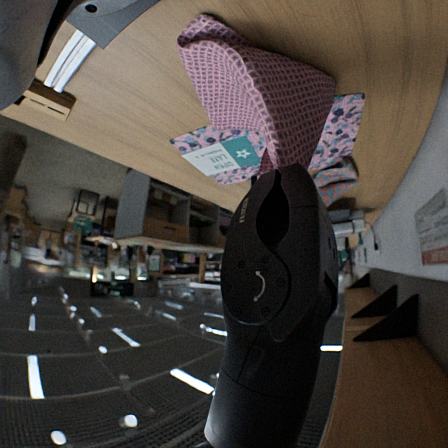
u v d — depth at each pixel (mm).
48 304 5001
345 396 189
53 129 226
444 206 194
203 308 9308
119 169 2034
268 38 134
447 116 121
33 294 5424
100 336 3888
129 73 168
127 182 1901
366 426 96
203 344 4542
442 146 163
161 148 335
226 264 115
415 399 89
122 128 267
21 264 5256
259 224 121
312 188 106
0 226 1672
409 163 317
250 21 116
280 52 150
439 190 206
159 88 200
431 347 185
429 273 261
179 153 355
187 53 136
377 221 855
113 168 1997
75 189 2499
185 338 4945
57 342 2656
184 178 464
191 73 171
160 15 103
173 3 92
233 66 130
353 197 566
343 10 81
